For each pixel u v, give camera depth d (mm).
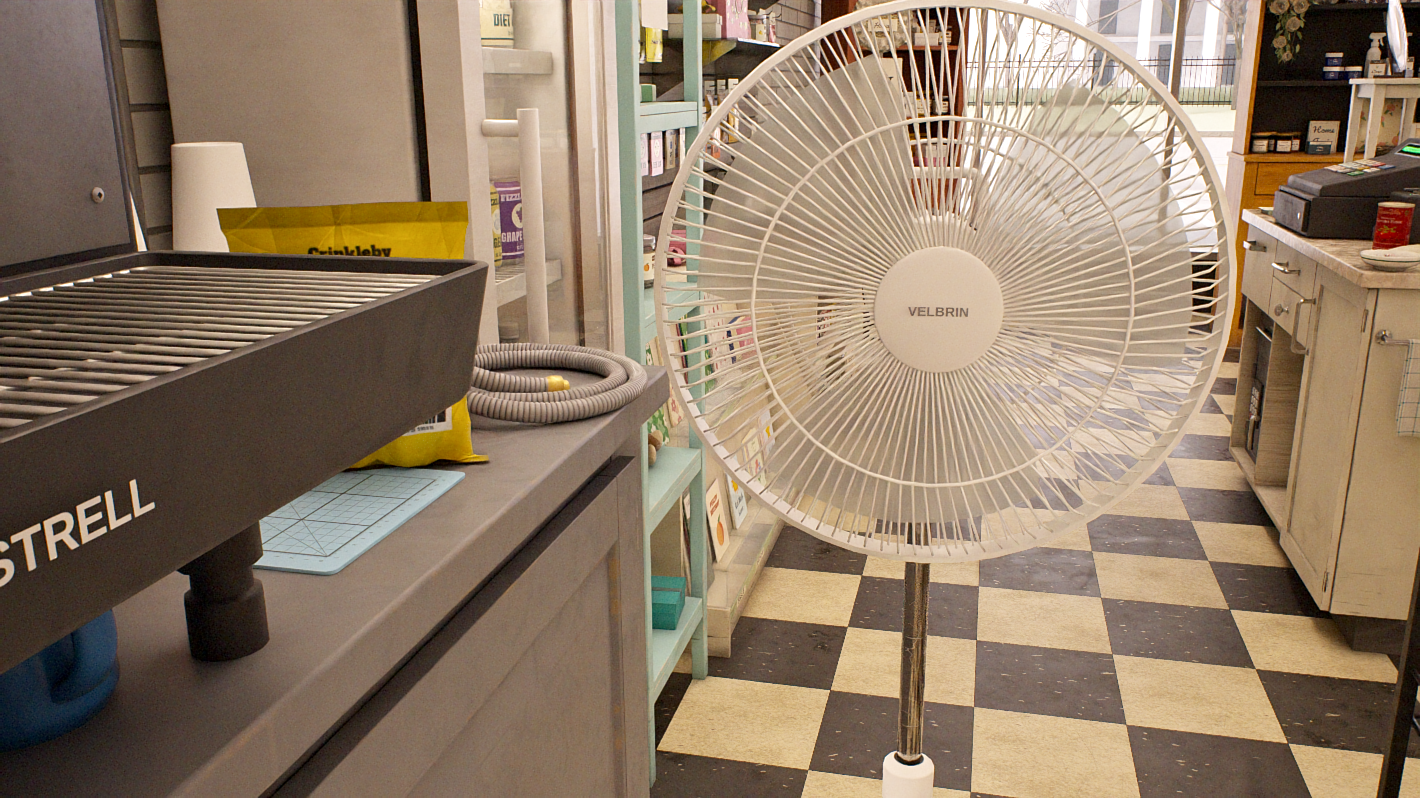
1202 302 6403
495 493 792
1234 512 3454
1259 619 2770
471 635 749
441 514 754
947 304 840
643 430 1940
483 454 876
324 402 411
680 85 3331
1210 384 880
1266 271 3294
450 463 854
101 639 472
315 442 411
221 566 550
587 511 960
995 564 3096
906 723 1063
